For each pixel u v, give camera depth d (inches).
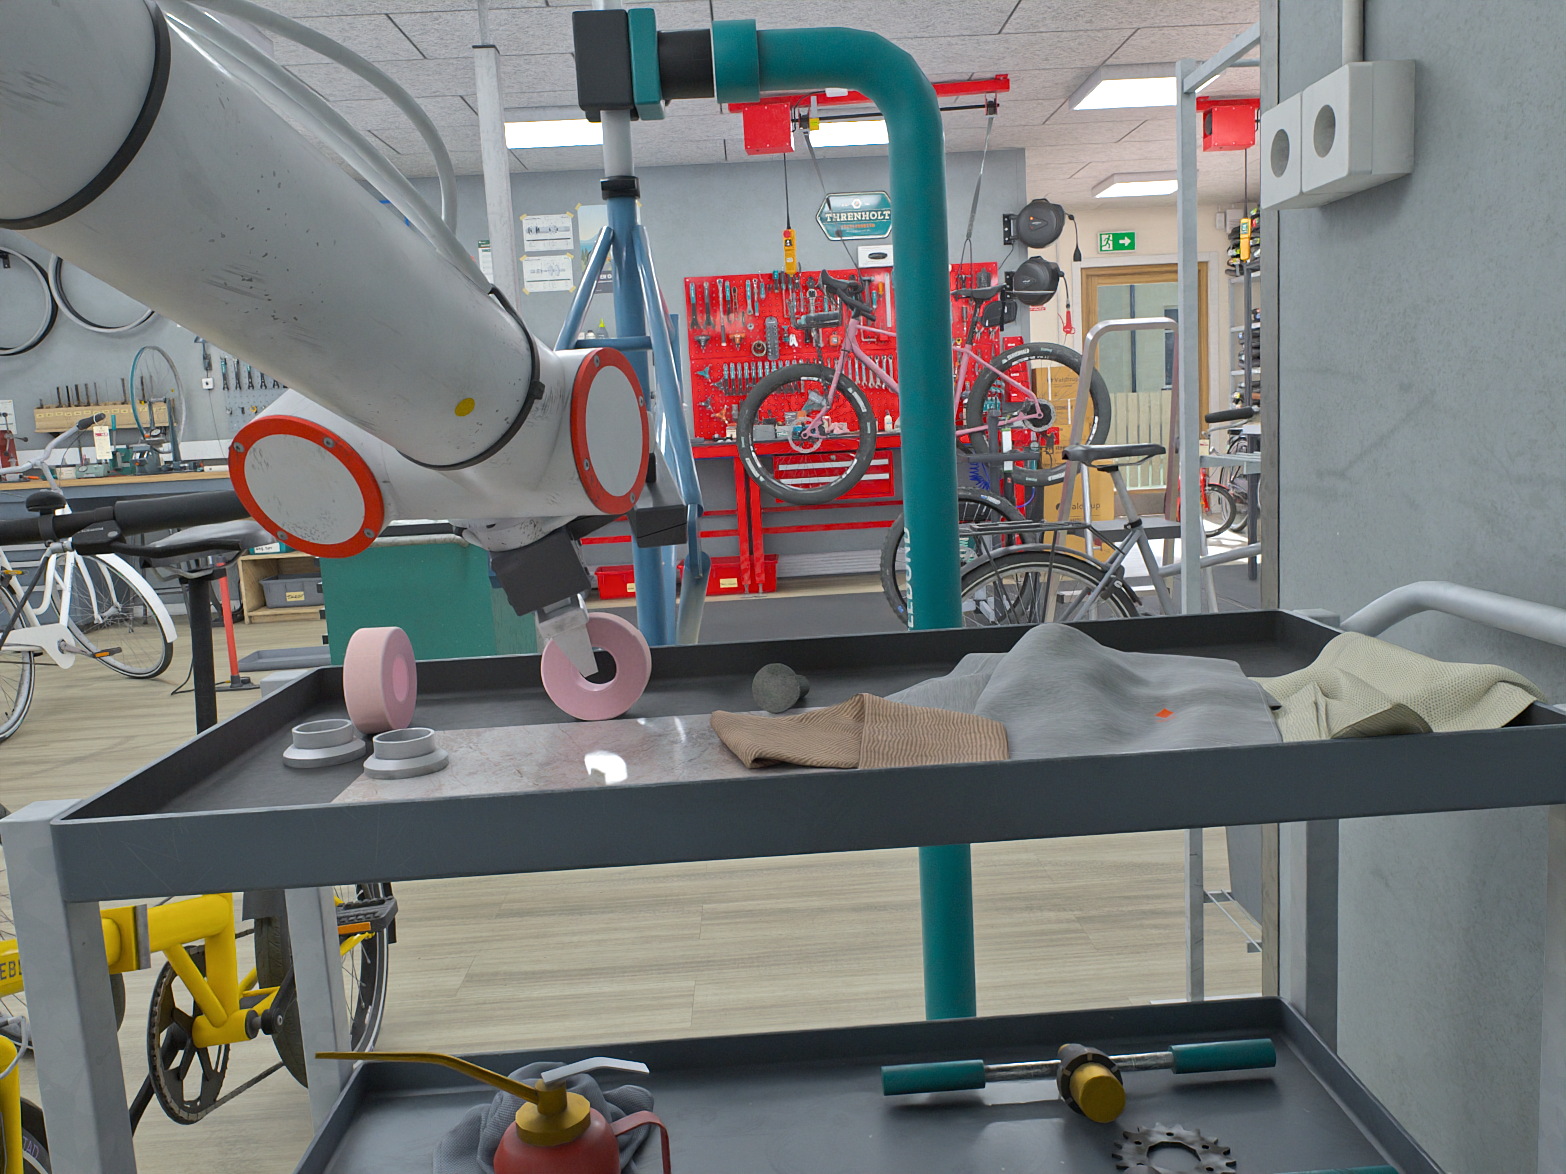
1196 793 23.22
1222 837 117.77
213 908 64.82
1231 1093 35.76
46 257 300.61
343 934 70.09
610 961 97.89
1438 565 37.48
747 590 290.15
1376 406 40.63
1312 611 36.52
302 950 35.94
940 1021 38.63
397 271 17.56
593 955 99.17
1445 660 37.41
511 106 240.16
